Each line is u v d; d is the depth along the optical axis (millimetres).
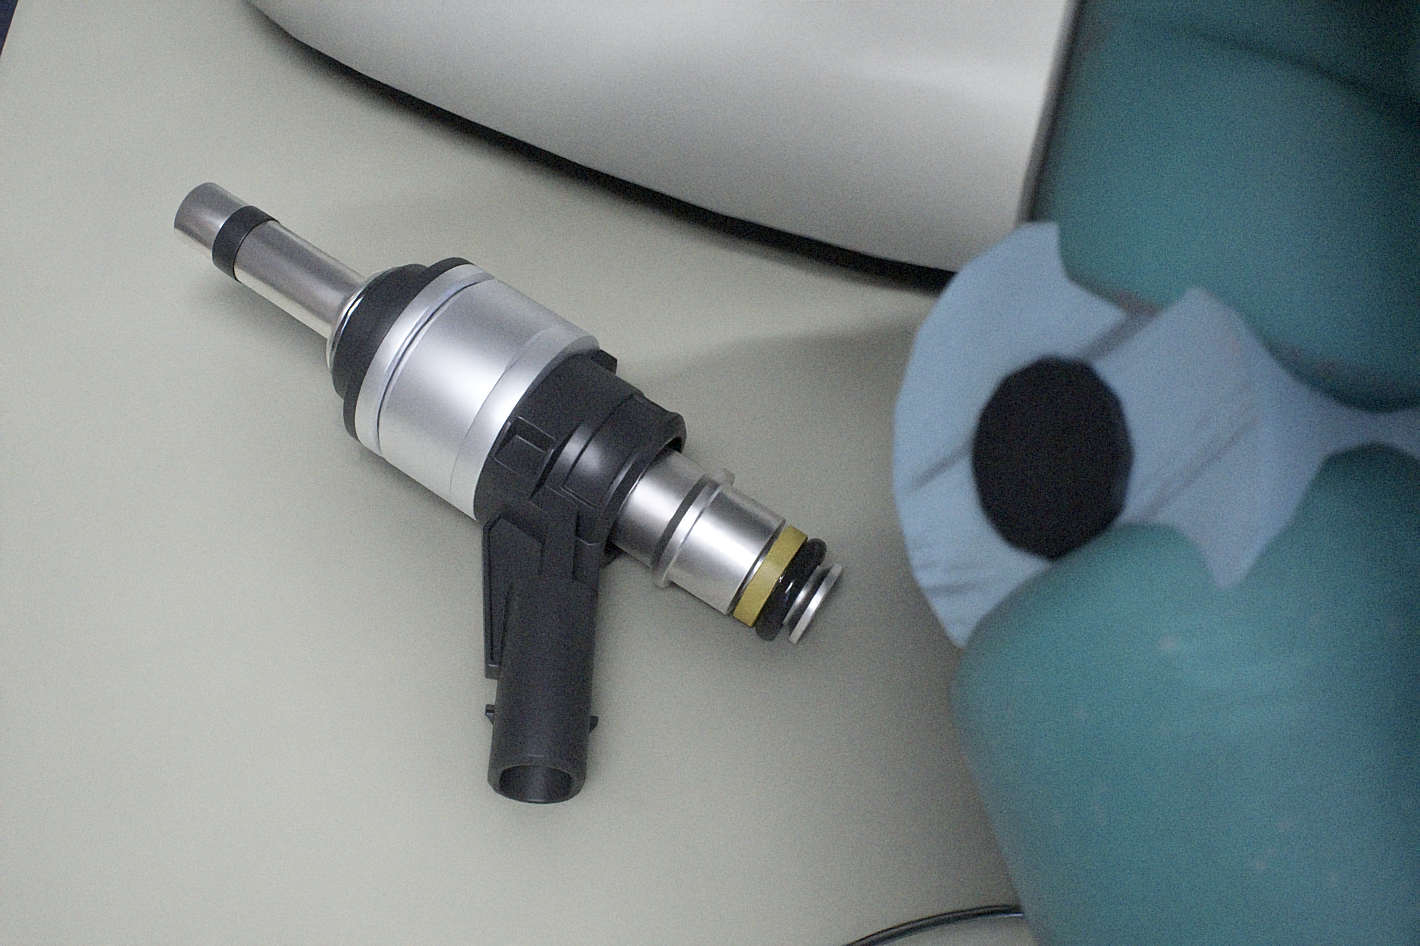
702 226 154
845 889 94
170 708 101
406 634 108
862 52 128
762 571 104
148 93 171
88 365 129
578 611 98
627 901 92
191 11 190
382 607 110
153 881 89
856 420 131
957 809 99
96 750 97
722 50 131
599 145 145
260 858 92
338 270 115
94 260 143
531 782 97
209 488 118
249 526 115
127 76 175
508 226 151
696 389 133
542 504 104
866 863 96
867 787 101
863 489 124
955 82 126
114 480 118
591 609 100
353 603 110
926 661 110
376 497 119
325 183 156
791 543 106
